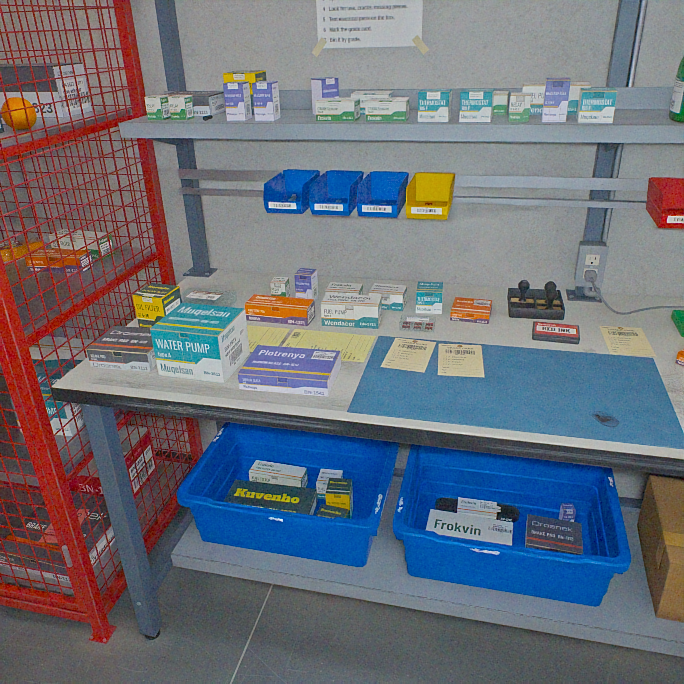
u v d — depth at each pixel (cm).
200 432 241.6
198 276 198.9
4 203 215.4
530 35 155.6
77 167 202.4
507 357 145.6
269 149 184.5
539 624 165.3
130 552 168.1
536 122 137.6
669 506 171.5
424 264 189.2
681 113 130.5
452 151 172.5
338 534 174.8
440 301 167.2
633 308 168.1
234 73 158.7
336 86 155.8
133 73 177.3
